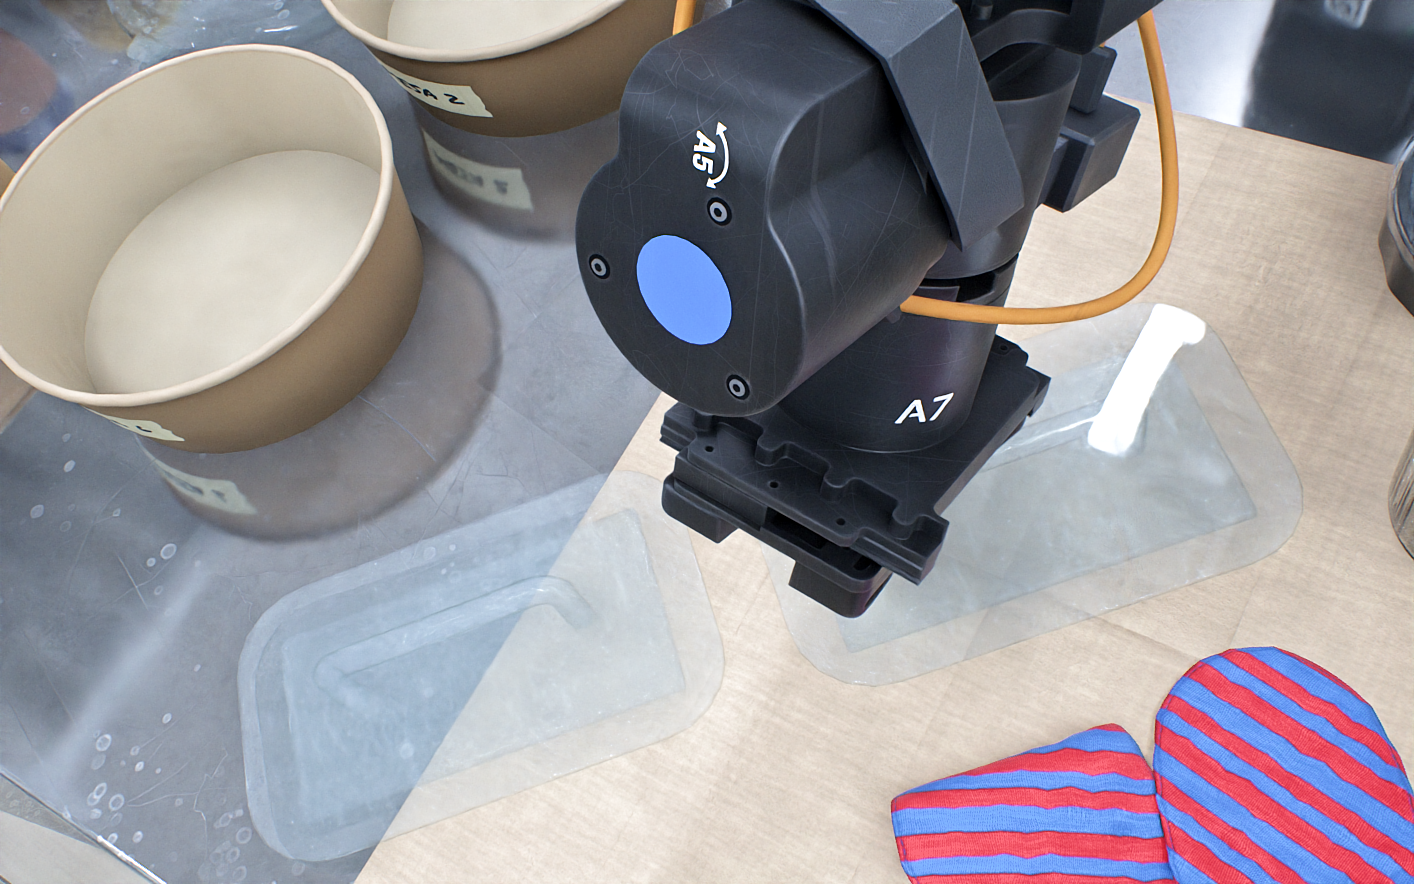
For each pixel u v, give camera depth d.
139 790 0.521
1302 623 0.455
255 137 0.642
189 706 0.533
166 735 0.529
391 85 0.668
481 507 0.547
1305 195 0.529
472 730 0.499
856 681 0.477
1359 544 0.463
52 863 1.496
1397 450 0.475
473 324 0.590
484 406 0.569
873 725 0.469
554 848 0.472
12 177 0.647
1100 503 0.489
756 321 0.268
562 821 0.476
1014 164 0.286
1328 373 0.493
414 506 0.554
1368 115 0.545
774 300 0.262
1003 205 0.293
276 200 0.634
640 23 0.594
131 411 0.541
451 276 0.605
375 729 0.512
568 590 0.517
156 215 0.646
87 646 0.555
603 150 0.620
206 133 0.637
